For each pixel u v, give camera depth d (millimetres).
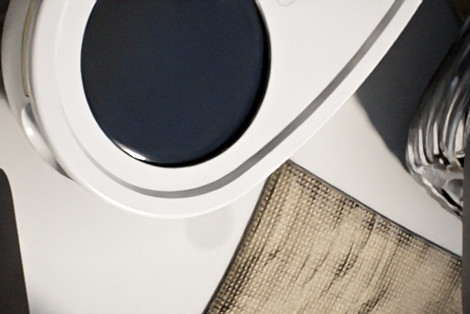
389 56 262
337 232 260
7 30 191
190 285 242
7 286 104
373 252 267
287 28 208
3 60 194
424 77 268
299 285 256
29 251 220
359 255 264
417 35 265
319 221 256
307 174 252
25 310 111
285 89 210
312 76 213
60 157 186
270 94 209
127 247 232
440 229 279
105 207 228
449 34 271
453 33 271
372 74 260
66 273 225
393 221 270
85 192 197
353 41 217
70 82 187
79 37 186
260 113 208
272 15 206
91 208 226
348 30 216
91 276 229
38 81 182
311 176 253
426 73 269
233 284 246
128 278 233
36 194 219
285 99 211
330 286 261
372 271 267
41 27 181
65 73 186
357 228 263
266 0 205
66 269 225
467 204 105
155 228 235
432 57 269
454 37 272
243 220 247
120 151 194
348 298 265
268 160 209
